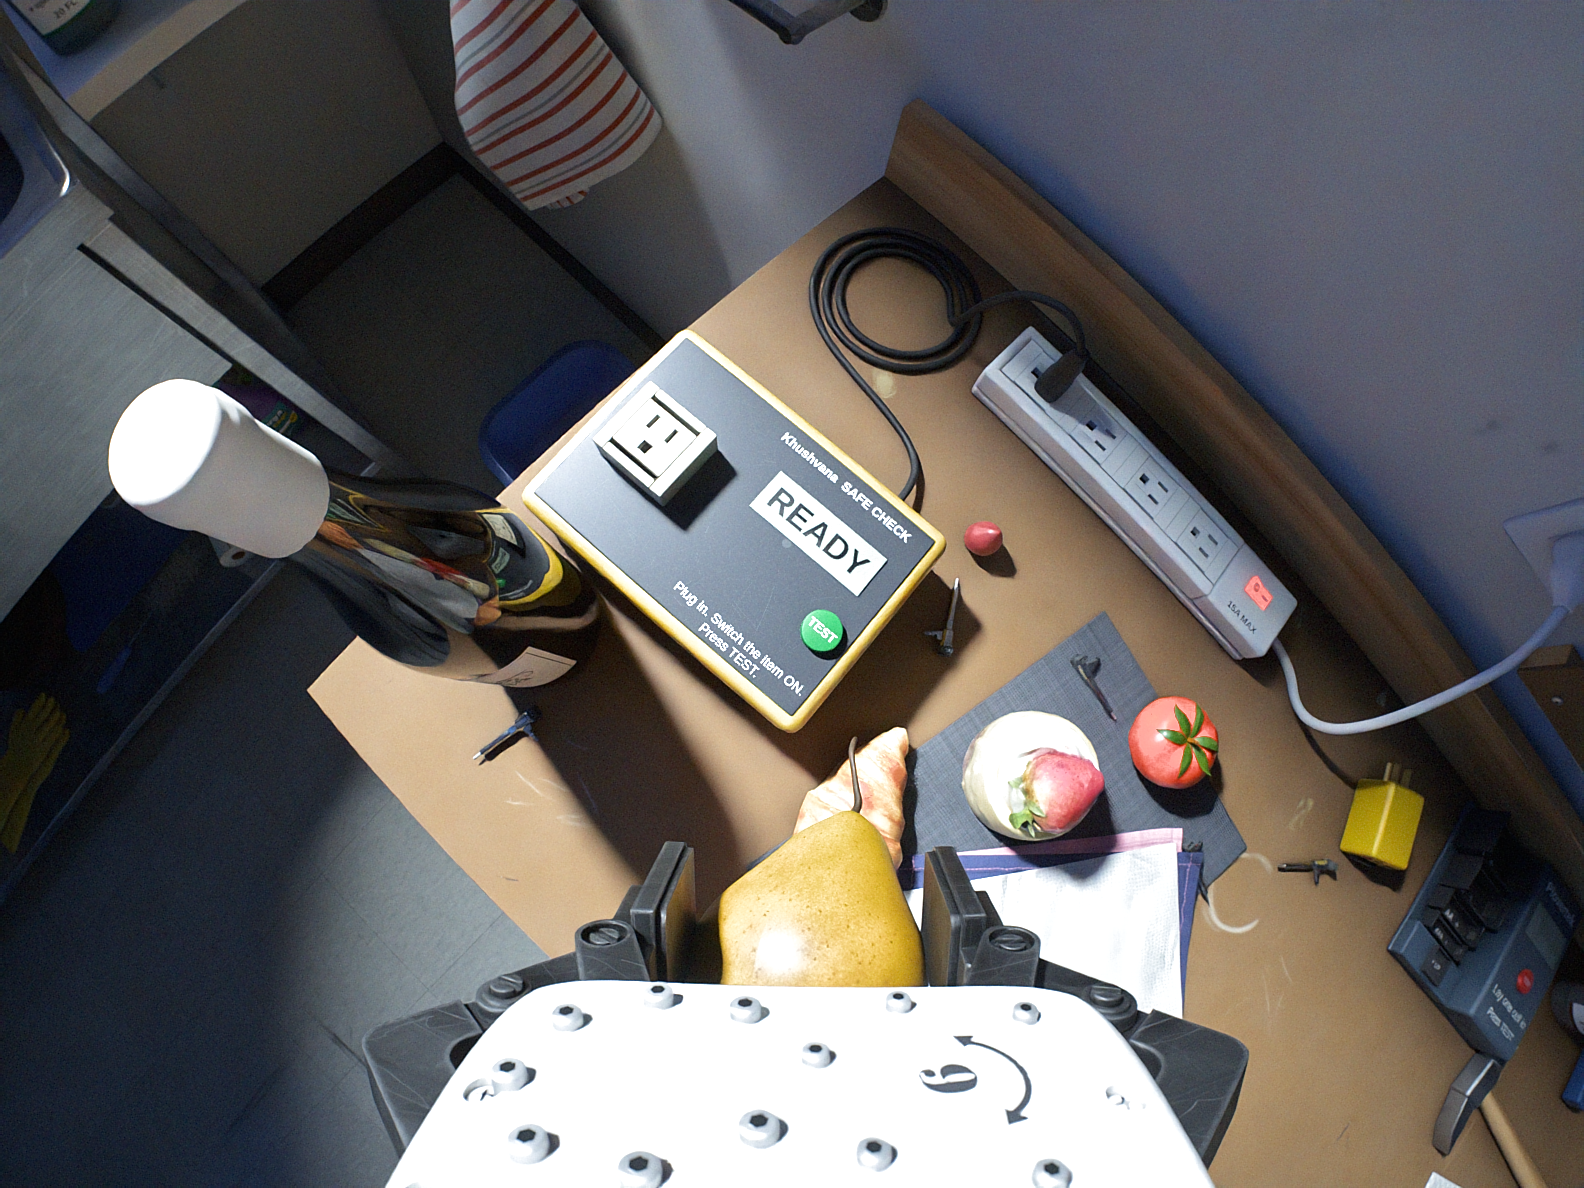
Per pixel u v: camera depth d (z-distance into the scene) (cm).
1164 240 40.1
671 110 67.4
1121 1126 7.1
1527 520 32.5
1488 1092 41.2
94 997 103.7
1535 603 35.8
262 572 104.2
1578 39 16.9
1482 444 32.5
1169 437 48.2
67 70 43.0
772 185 66.3
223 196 100.5
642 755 40.6
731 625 36.2
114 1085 101.1
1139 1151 6.7
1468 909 43.8
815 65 48.9
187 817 113.1
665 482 34.8
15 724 91.9
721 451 37.6
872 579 37.4
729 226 78.9
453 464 130.8
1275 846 44.3
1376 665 47.2
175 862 111.3
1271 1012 42.4
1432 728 46.4
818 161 58.4
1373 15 22.1
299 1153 105.0
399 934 115.6
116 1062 102.1
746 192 70.6
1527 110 20.2
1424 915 44.3
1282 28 25.4
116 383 58.3
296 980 111.2
